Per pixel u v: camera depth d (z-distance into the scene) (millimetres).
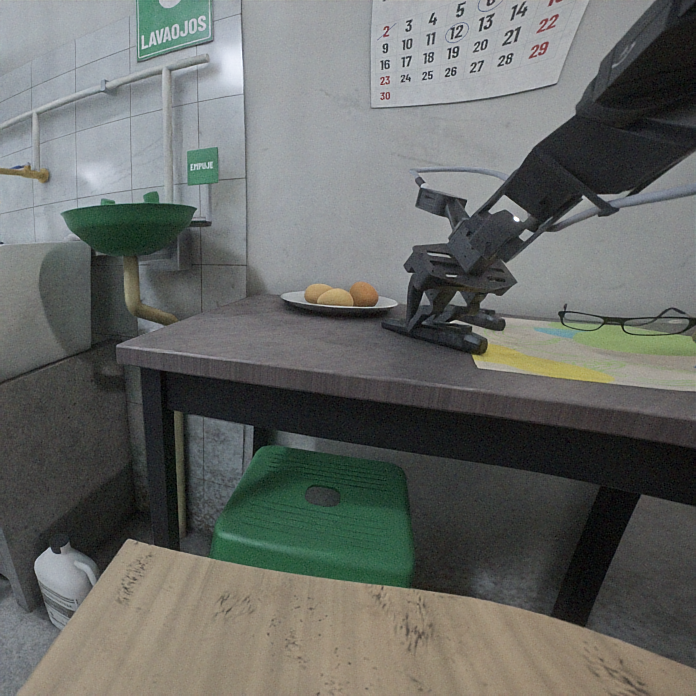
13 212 1195
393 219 706
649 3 485
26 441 812
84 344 972
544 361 340
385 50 617
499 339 436
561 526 673
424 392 301
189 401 454
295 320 565
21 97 1065
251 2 703
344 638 163
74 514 973
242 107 777
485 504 738
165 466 486
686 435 223
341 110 692
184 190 897
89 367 982
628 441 256
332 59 668
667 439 227
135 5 824
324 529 525
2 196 1205
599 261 553
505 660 147
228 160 827
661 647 658
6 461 764
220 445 1031
